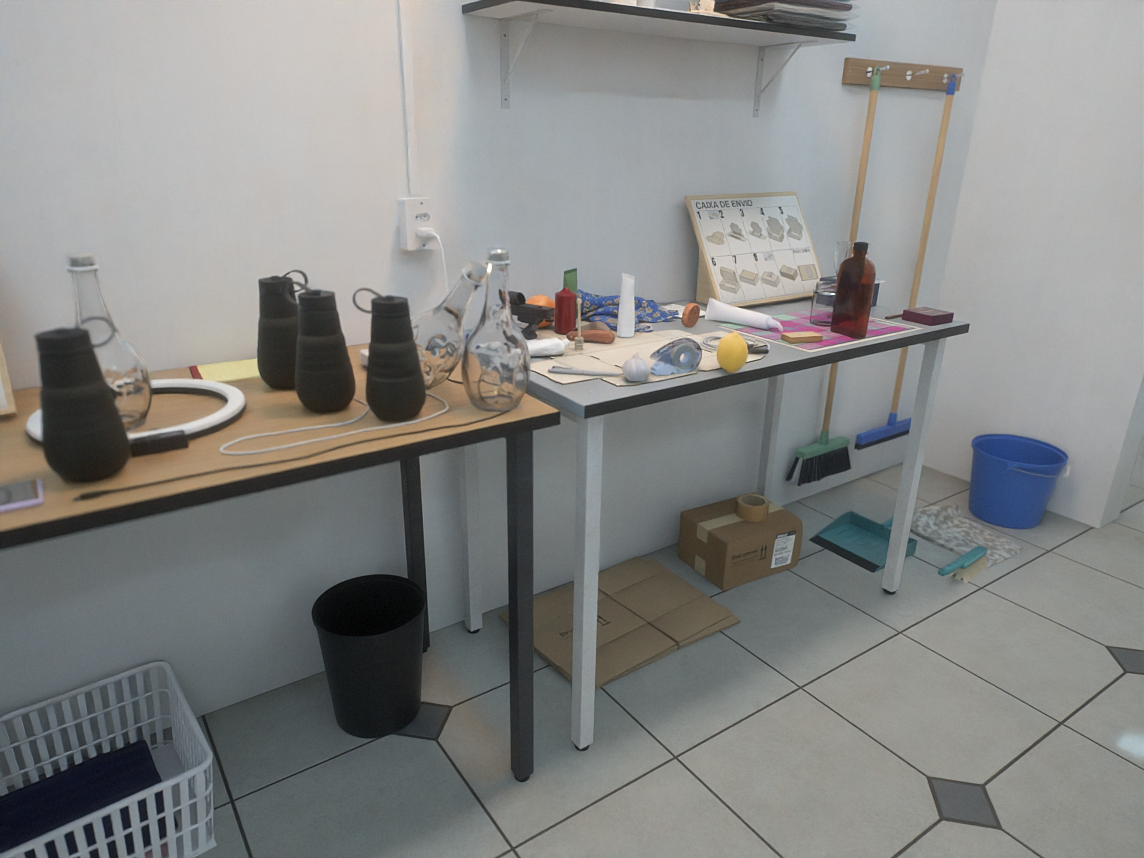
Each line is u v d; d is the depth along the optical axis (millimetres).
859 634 2050
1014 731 1726
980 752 1665
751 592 2232
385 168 1602
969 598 2222
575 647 1566
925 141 2604
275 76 1437
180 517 1577
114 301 1398
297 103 1472
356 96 1528
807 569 2356
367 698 1622
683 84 1969
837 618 2117
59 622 1508
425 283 1728
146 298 1425
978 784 1584
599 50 1804
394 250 1665
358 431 1177
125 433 1018
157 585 1592
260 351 1342
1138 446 2619
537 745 1660
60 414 954
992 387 2843
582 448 1405
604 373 1463
